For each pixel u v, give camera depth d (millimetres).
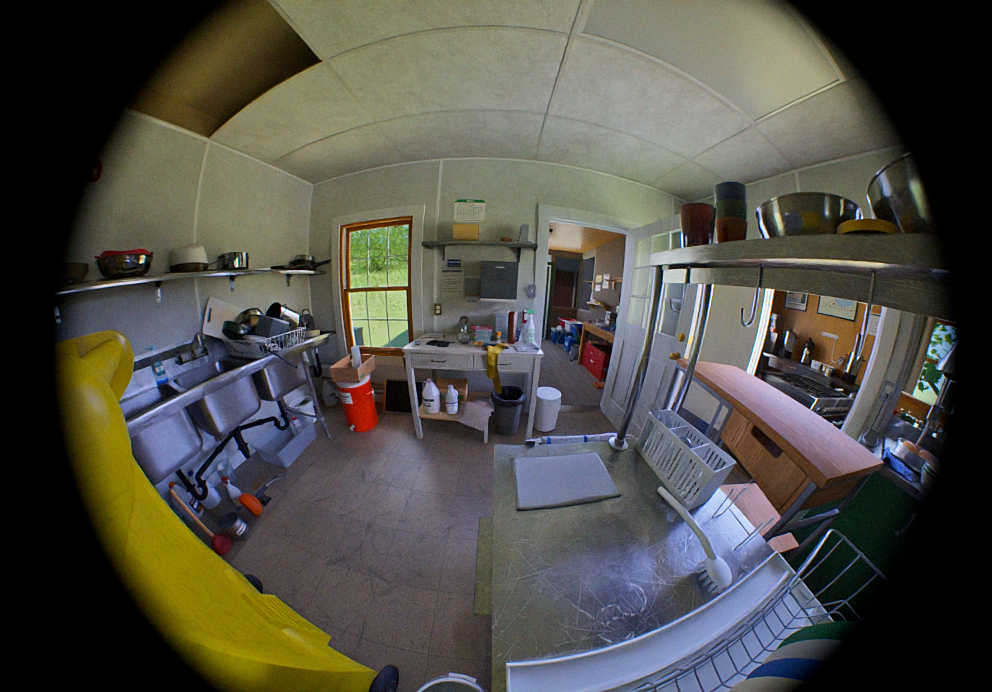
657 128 777
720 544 192
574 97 714
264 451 1058
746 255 176
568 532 298
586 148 1212
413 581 607
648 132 844
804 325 1378
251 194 782
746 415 481
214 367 687
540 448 533
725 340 1309
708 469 270
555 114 890
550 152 1345
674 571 181
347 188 1469
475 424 1633
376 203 1550
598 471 439
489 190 1575
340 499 948
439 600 541
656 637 88
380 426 1753
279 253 1265
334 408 1893
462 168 1500
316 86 389
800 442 253
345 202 1514
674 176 1237
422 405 1773
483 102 815
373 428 1708
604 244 3770
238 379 662
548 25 278
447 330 1938
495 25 292
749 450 421
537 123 1002
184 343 494
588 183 1556
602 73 497
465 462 1466
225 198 574
